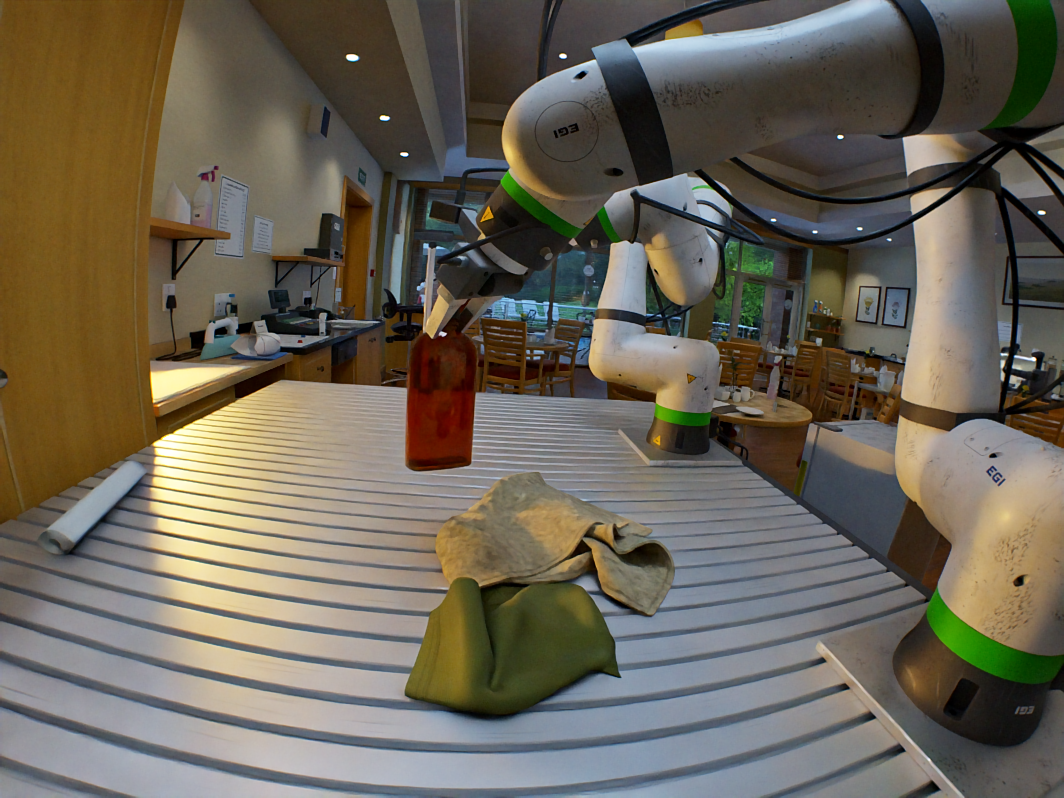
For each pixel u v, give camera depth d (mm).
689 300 672
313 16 1652
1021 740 200
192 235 1316
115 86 518
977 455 295
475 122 5863
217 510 535
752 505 744
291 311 2416
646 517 686
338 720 268
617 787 248
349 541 530
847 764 235
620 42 264
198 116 1359
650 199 591
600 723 300
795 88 228
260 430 879
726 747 270
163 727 211
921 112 210
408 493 696
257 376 1653
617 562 514
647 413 1378
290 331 2118
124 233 642
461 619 354
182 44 1122
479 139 5989
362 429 975
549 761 261
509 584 489
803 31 214
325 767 225
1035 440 257
